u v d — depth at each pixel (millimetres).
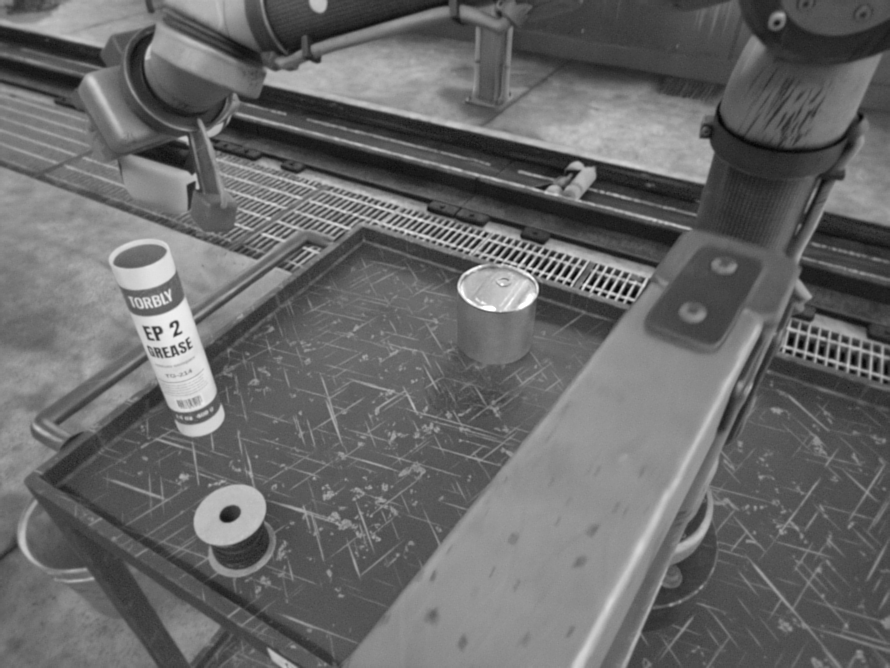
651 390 129
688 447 117
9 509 1491
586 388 130
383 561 599
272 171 2909
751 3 229
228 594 573
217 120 425
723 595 576
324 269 966
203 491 659
